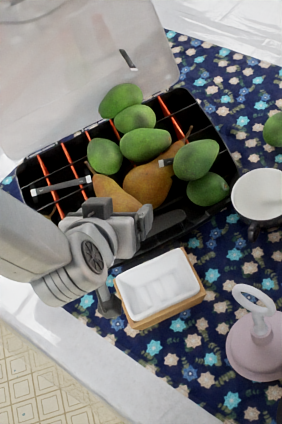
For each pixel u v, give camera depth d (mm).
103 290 796
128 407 913
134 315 943
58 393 1772
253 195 1046
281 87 1209
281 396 856
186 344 947
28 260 616
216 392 890
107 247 751
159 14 1450
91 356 978
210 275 1007
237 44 1318
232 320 951
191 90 1267
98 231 750
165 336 964
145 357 952
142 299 986
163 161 1051
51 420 1727
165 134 1060
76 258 667
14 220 595
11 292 1091
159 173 1047
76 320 1024
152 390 919
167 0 1475
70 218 817
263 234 1026
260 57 1276
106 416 1694
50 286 680
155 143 1055
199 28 1381
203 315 968
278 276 974
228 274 999
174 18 1426
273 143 1095
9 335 1929
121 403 919
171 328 970
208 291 991
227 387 890
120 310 809
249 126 1171
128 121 1090
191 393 899
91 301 1036
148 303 976
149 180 1036
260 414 854
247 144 1146
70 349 995
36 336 1025
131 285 999
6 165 1282
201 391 897
